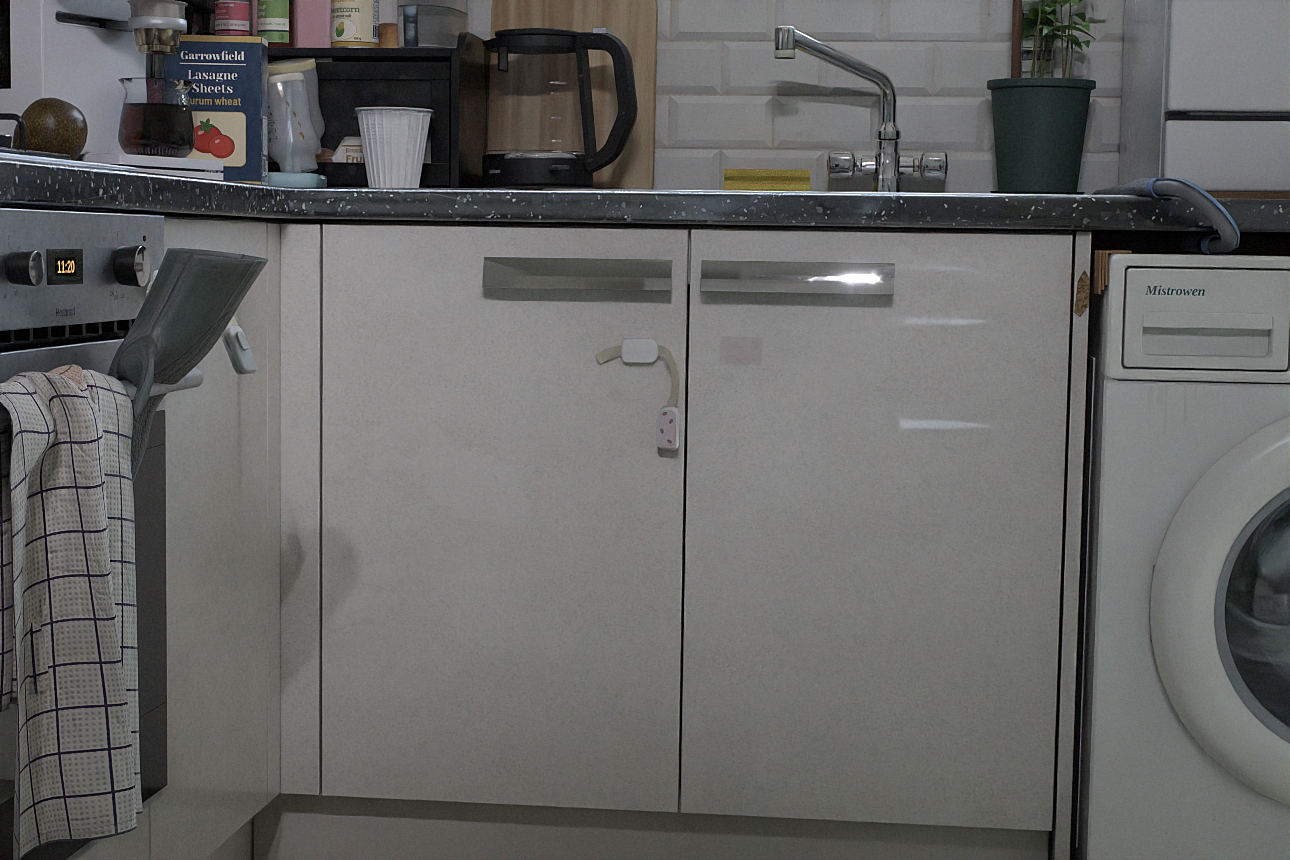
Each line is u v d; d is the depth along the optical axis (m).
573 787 2.540
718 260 2.461
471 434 2.517
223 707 2.357
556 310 2.490
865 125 2.989
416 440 2.526
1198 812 2.389
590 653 2.522
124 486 1.749
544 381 2.500
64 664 1.676
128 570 1.748
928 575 2.463
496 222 2.592
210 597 2.301
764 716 2.502
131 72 2.400
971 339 2.432
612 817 2.594
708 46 3.009
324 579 2.556
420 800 2.623
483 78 2.969
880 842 2.554
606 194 2.451
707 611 2.500
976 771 2.477
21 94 2.290
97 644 1.668
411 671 2.552
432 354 2.514
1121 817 2.399
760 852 2.574
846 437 2.461
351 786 2.575
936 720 2.477
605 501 2.503
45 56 2.277
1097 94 2.948
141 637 2.035
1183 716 2.353
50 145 2.199
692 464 2.486
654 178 3.034
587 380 2.493
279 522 2.555
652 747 2.523
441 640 2.544
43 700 1.676
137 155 2.252
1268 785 2.336
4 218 1.697
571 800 2.541
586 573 2.514
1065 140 2.827
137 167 2.261
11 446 1.561
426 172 2.826
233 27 2.894
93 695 1.674
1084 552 2.511
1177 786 2.389
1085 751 2.461
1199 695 2.331
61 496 1.664
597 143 2.991
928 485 2.454
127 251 1.930
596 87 2.991
